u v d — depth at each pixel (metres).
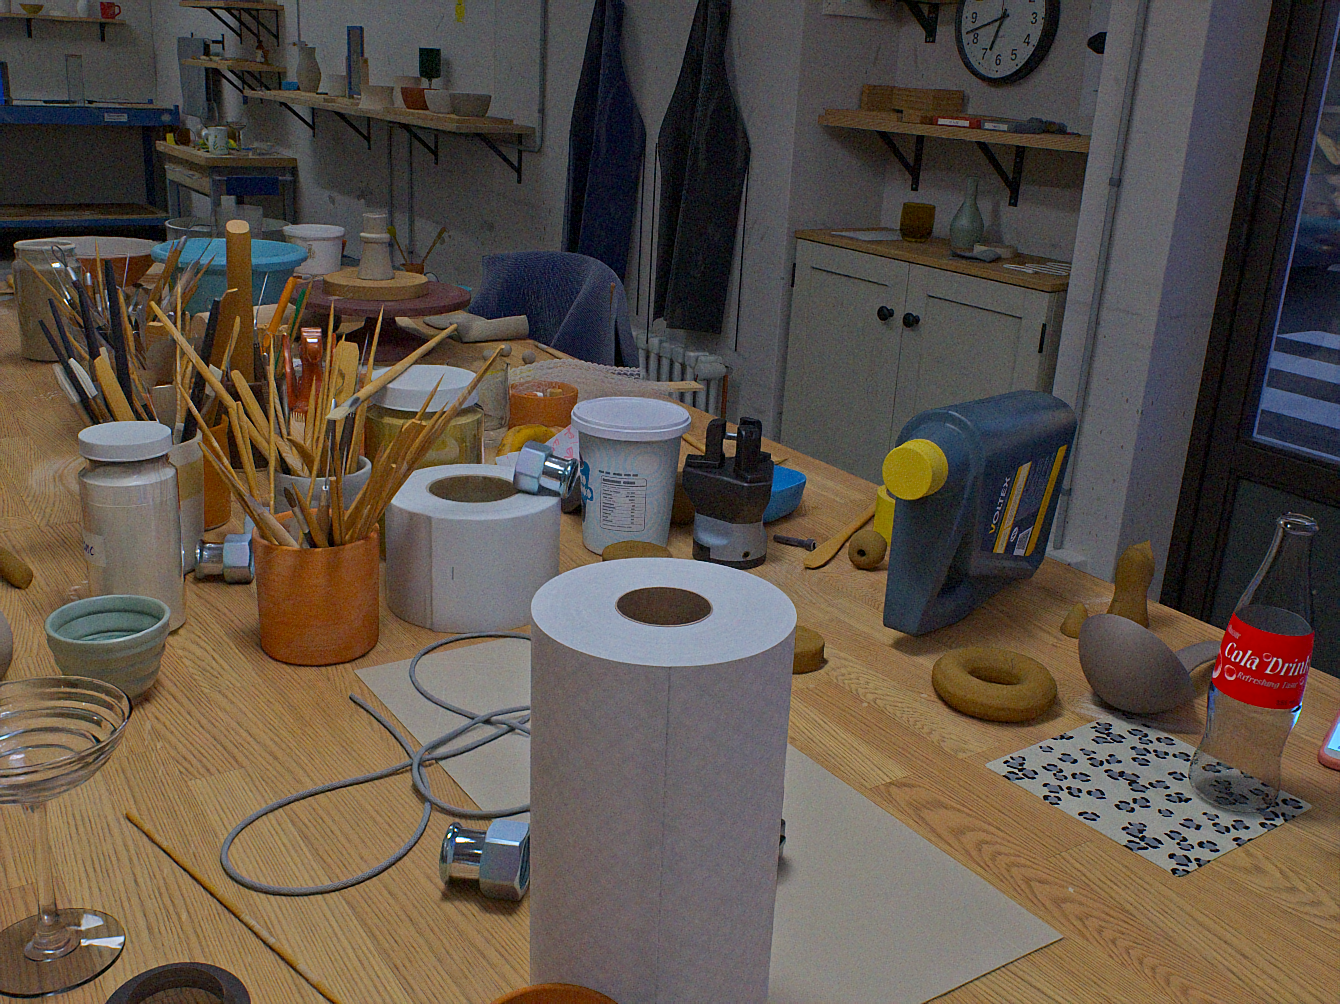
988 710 1.006
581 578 0.639
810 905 0.779
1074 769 0.952
